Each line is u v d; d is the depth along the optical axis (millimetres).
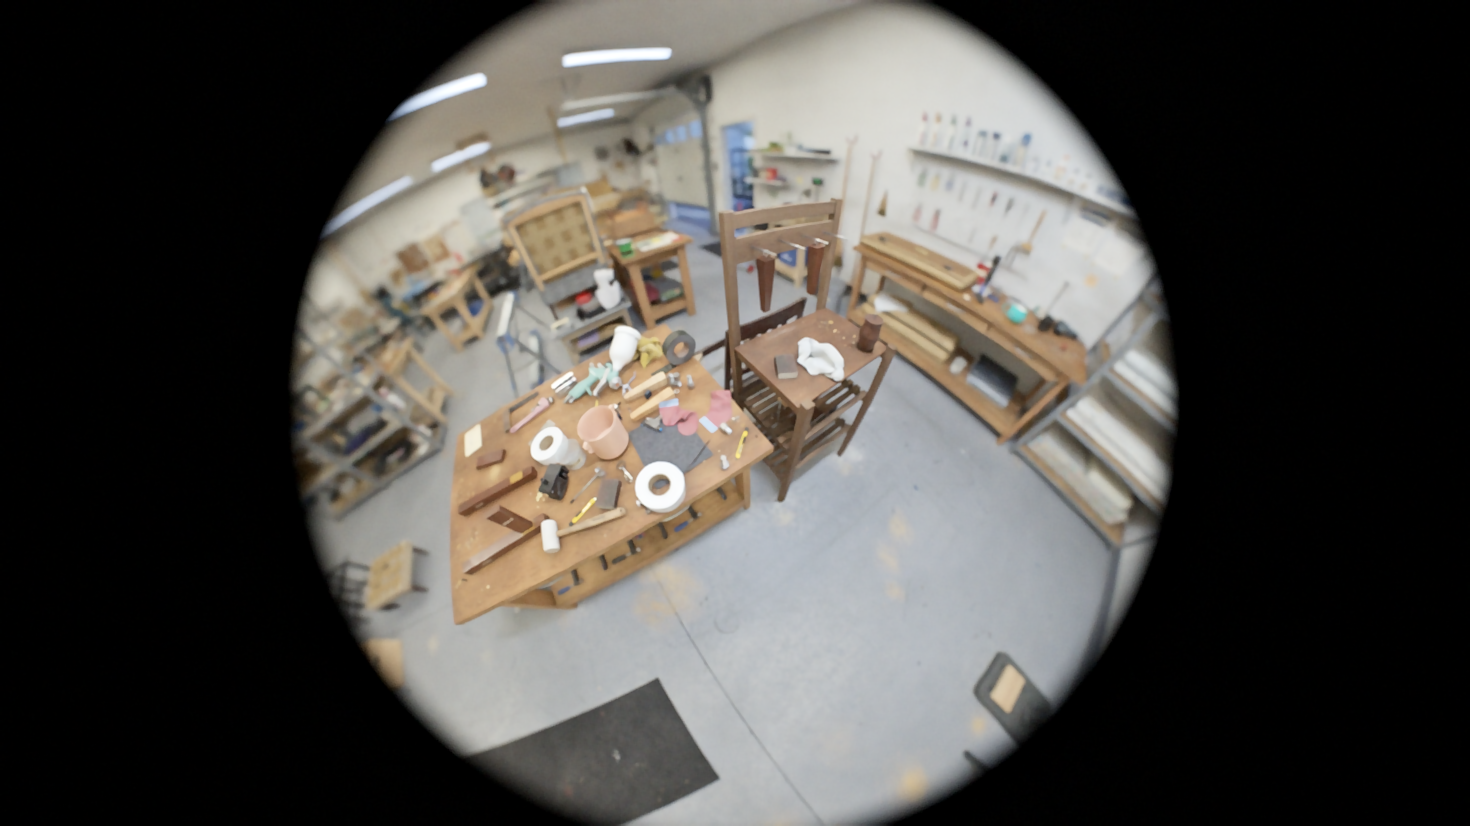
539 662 946
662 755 701
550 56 1310
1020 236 1206
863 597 1153
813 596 1193
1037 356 1136
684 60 2134
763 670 974
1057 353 1045
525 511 803
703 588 1260
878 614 1083
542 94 2084
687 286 2598
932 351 1923
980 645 853
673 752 713
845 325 1140
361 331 2284
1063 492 1197
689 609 1189
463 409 2241
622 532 765
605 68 1925
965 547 1212
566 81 1960
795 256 2953
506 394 2324
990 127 967
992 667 741
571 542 739
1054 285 1158
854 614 1104
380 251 3350
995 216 1286
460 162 3366
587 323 2181
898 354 2318
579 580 1088
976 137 1080
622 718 807
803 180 2618
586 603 1189
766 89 2114
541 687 860
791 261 3054
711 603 1207
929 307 2221
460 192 3929
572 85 2135
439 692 706
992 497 1369
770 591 1231
